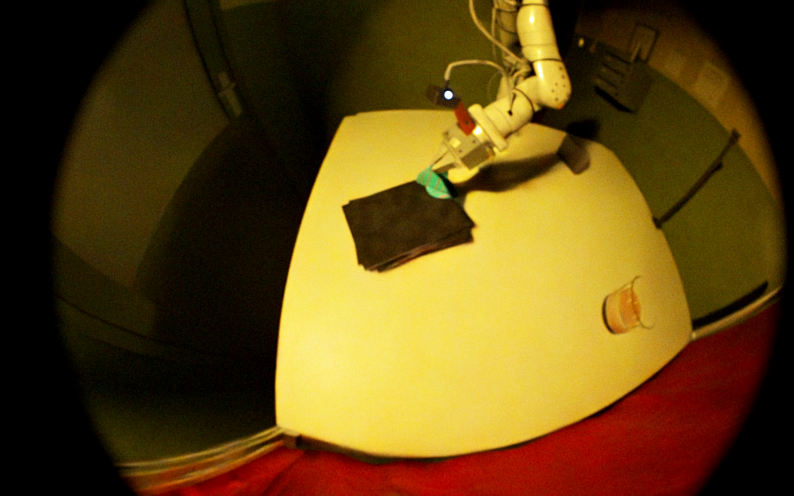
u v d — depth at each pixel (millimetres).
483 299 399
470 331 370
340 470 198
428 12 577
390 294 402
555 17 903
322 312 380
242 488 80
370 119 711
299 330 361
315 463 200
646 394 208
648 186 815
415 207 442
